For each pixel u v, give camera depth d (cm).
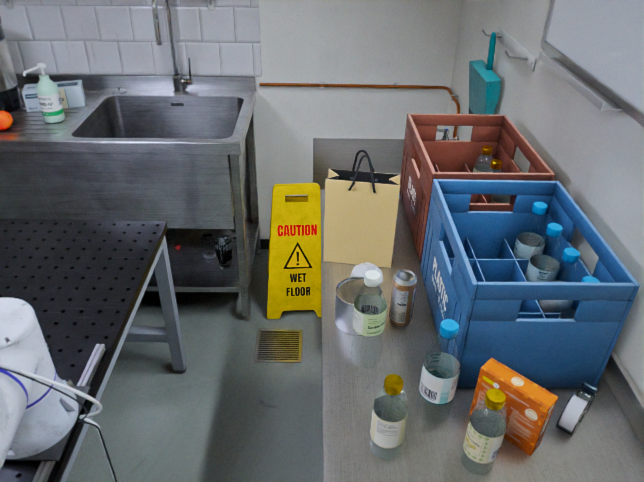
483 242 138.5
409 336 123.9
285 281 253.1
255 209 286.4
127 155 208.6
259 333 250.1
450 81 256.2
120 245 181.6
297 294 255.6
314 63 251.1
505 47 183.4
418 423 104.2
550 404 92.3
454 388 99.5
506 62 182.4
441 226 120.9
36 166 210.7
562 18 138.1
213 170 212.4
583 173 129.3
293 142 272.5
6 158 208.7
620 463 97.5
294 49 247.6
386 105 262.4
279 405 216.9
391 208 136.3
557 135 143.5
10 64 224.3
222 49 246.4
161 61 249.1
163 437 203.4
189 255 265.9
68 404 118.8
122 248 180.2
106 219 224.1
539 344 104.4
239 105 250.4
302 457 197.7
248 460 196.2
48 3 234.7
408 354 119.3
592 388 105.8
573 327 102.1
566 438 101.8
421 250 144.3
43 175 212.8
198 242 275.3
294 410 215.0
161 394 220.2
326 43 246.2
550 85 147.9
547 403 92.4
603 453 99.2
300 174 282.3
